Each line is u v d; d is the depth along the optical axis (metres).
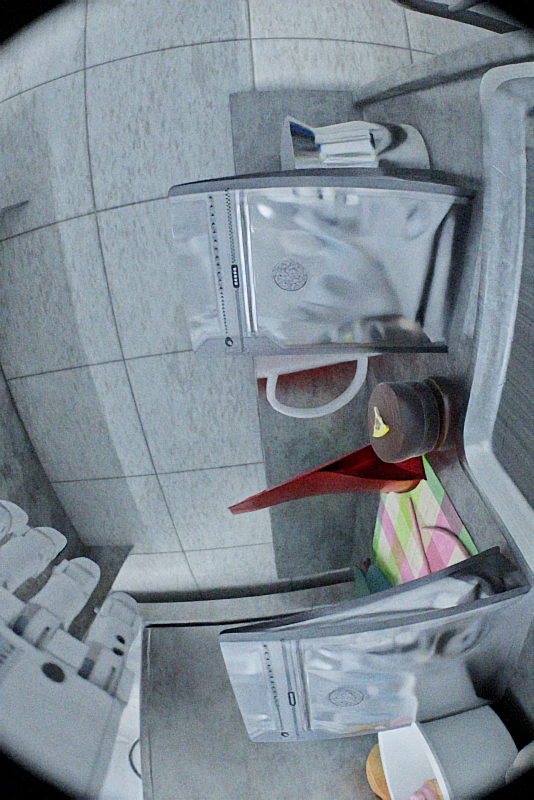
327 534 0.731
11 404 0.524
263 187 0.219
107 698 0.068
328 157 0.272
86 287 0.468
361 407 0.592
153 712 0.558
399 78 0.251
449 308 0.273
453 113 0.216
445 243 0.237
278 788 0.425
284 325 0.279
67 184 0.395
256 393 0.560
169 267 0.473
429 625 0.198
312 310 0.269
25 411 0.544
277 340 0.291
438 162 0.261
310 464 0.636
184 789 0.415
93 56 0.307
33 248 0.427
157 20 0.295
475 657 0.196
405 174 0.250
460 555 0.313
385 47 0.343
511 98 0.140
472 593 0.214
